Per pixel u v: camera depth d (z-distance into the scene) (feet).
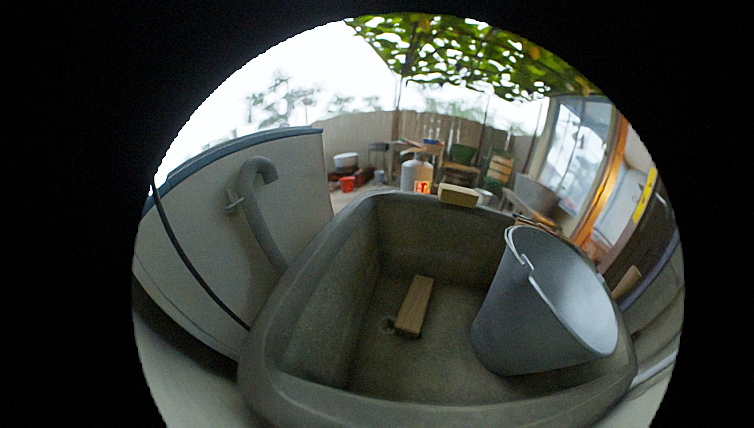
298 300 0.449
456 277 1.537
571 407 0.231
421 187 2.817
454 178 7.020
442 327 1.278
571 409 0.223
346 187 6.372
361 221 0.832
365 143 7.080
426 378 1.012
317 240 0.608
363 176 7.165
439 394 0.941
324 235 0.619
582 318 0.691
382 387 0.950
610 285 1.031
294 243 0.859
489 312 0.876
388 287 1.501
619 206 2.732
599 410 0.170
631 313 1.040
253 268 0.562
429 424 0.271
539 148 3.697
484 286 1.575
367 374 0.997
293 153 0.559
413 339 1.197
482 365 1.080
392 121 5.843
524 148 4.766
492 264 1.334
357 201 0.879
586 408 0.204
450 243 1.244
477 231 1.113
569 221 3.185
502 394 0.923
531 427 0.223
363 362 1.049
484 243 1.183
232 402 0.238
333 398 0.301
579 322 0.709
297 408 0.236
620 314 0.473
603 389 0.226
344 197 6.216
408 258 1.436
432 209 1.040
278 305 0.394
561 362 0.460
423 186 2.813
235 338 0.453
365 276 1.106
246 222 0.452
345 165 6.641
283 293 0.424
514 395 0.908
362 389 0.926
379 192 1.030
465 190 0.936
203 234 0.237
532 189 3.429
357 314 1.042
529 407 0.285
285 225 0.734
